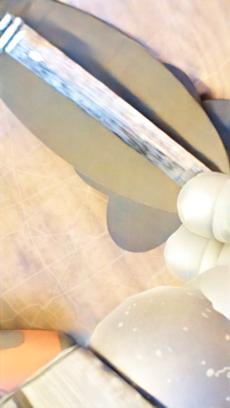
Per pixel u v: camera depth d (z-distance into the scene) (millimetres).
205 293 71
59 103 175
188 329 64
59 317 208
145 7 174
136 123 171
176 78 177
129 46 173
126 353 64
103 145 181
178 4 175
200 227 128
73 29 168
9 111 178
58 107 175
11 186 187
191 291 71
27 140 182
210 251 139
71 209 193
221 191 125
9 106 173
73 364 65
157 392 62
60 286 203
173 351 63
